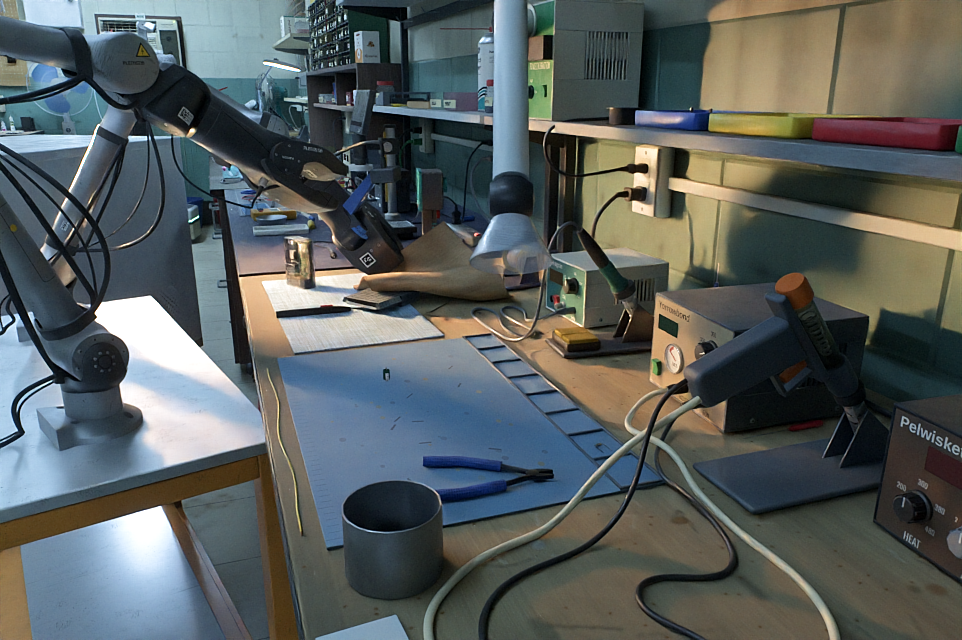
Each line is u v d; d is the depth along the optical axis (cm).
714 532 60.9
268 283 138.3
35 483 80.3
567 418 81.3
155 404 100.7
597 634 49.4
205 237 579.6
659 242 131.9
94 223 74.0
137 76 85.7
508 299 129.1
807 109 96.3
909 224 81.8
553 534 60.5
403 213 220.1
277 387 90.4
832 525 61.9
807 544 59.3
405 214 218.3
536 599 52.8
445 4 232.8
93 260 236.2
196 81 91.0
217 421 95.6
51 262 117.6
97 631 111.0
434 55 249.2
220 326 360.4
